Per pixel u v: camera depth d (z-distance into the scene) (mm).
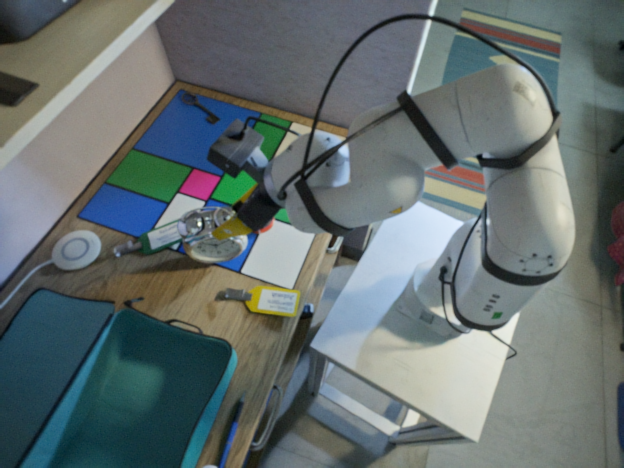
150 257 782
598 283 1652
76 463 599
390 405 1349
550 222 353
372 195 398
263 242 817
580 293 1621
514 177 385
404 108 379
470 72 2287
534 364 1458
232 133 511
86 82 461
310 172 432
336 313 790
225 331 721
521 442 1321
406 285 832
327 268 1442
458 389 734
